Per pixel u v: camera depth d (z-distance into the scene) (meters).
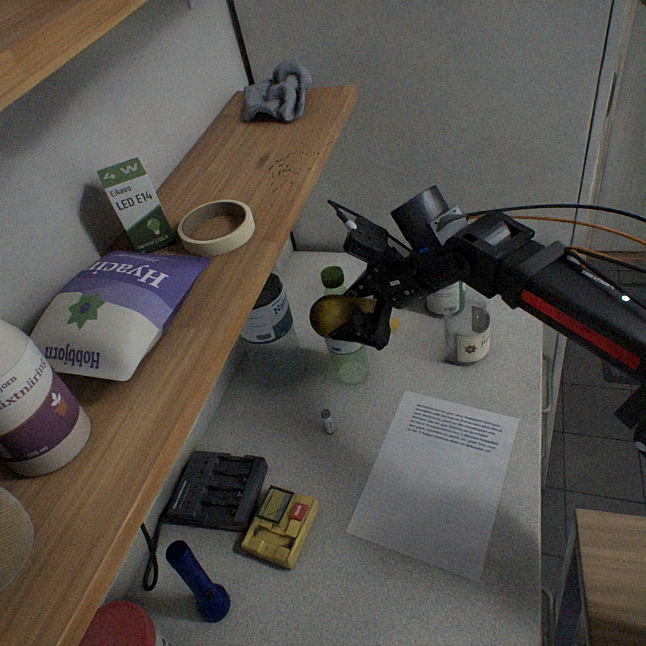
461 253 0.618
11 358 0.430
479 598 0.718
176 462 0.889
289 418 0.957
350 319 0.713
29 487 0.489
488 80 0.950
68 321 0.543
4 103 0.326
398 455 0.873
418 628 0.706
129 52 0.755
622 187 2.222
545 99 0.948
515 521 0.776
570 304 0.547
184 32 0.869
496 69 0.936
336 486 0.854
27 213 0.617
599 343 0.544
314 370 1.024
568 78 0.919
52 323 0.549
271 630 0.732
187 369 0.555
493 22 0.892
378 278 0.742
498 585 0.725
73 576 0.427
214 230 0.721
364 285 0.826
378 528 0.799
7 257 0.597
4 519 0.409
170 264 0.592
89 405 0.543
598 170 2.116
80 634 0.414
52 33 0.355
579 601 0.964
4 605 0.421
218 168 0.834
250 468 0.878
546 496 1.731
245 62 1.055
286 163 0.812
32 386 0.447
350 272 1.202
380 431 0.909
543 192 1.059
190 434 0.922
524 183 1.056
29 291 0.625
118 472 0.484
